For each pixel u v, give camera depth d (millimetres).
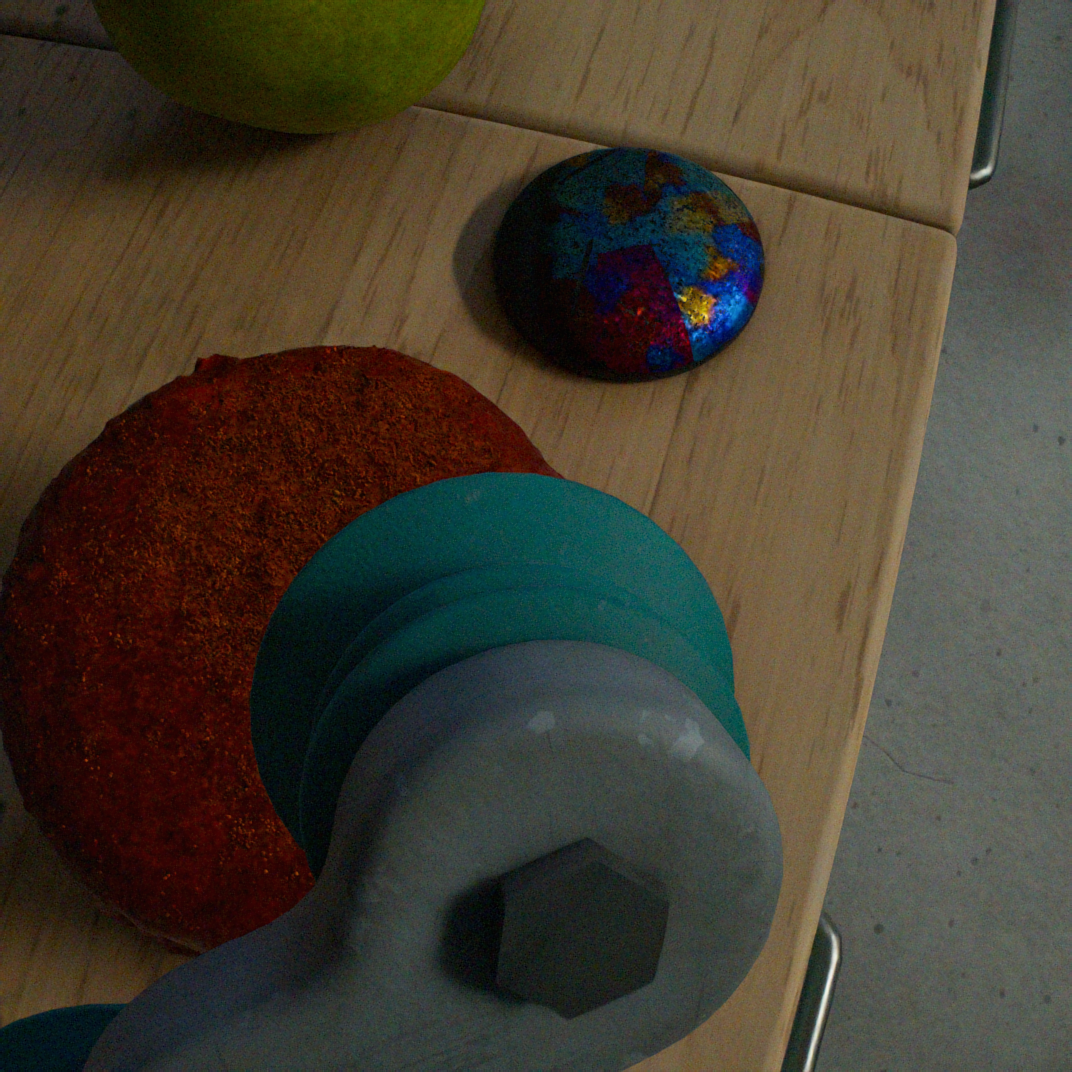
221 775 144
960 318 1228
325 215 246
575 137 254
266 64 206
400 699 63
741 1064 187
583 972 55
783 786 203
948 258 239
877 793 1060
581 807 55
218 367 170
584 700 55
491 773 54
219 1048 56
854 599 214
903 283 237
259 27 199
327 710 64
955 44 259
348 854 55
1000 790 1056
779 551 217
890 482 222
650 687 58
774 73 256
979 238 1262
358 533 75
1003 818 1047
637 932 55
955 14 262
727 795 57
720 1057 187
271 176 250
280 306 239
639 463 224
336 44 205
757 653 211
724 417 227
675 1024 60
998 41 379
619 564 76
